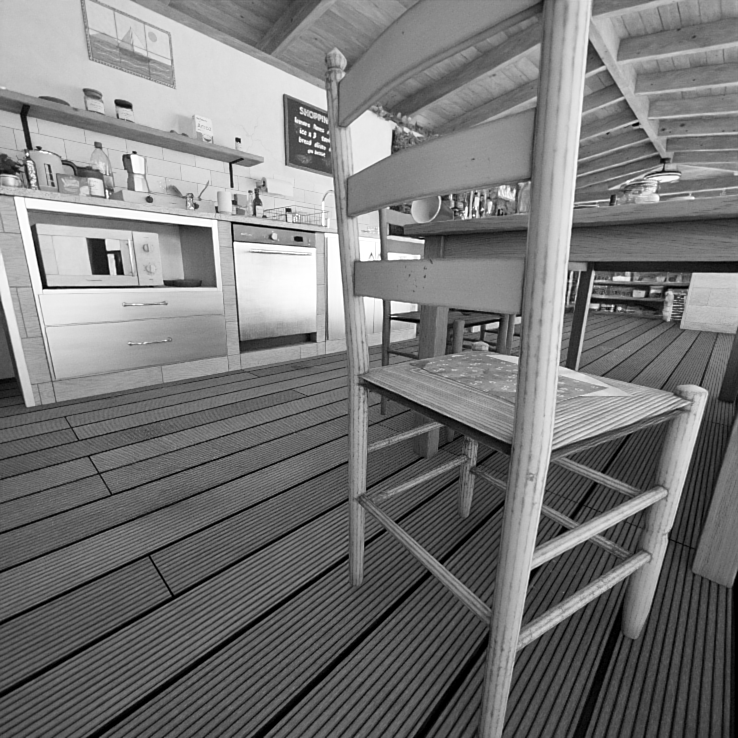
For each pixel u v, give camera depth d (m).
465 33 0.316
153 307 1.881
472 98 4.028
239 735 0.500
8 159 1.752
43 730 0.500
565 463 0.709
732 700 0.579
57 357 1.645
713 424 1.615
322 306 2.689
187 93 2.391
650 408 0.493
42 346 1.618
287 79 2.848
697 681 0.581
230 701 0.539
